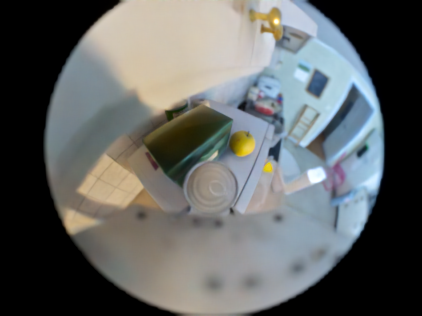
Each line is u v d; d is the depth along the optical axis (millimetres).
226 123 184
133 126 52
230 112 422
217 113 204
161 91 57
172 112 234
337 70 480
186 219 53
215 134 164
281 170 1080
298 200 1154
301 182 730
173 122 179
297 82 1227
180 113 246
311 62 792
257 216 55
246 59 95
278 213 53
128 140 280
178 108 231
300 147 1913
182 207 183
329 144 1690
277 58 600
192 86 79
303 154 1777
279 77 1395
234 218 56
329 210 872
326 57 505
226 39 50
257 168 254
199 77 79
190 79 72
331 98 887
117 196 292
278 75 1380
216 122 184
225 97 796
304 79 1093
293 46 305
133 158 248
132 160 243
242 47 72
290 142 1995
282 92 1556
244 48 76
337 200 794
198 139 154
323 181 1310
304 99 1330
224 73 109
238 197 211
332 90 788
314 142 2085
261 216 54
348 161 903
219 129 171
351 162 794
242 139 224
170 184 213
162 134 158
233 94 912
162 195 195
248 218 54
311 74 938
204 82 89
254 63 125
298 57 898
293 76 1205
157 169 235
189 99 433
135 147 320
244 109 992
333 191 1105
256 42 88
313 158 1710
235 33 51
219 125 179
